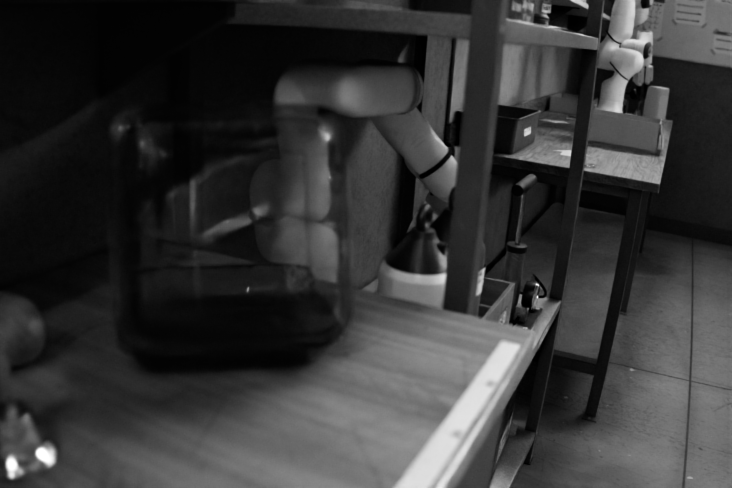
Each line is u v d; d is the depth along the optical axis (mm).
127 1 766
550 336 1842
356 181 1657
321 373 652
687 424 2205
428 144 1259
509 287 1317
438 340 738
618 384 2473
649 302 3295
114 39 830
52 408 547
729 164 4261
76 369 614
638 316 3116
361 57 1549
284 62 1265
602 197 4720
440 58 2018
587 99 1634
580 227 3727
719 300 3374
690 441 2102
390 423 576
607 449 2058
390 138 1263
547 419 2223
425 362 688
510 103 2852
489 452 703
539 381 1891
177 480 477
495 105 805
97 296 780
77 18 801
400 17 843
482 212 842
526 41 898
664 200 4526
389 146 1798
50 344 655
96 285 811
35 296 763
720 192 4336
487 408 611
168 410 566
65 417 537
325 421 572
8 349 570
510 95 2828
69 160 845
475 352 715
